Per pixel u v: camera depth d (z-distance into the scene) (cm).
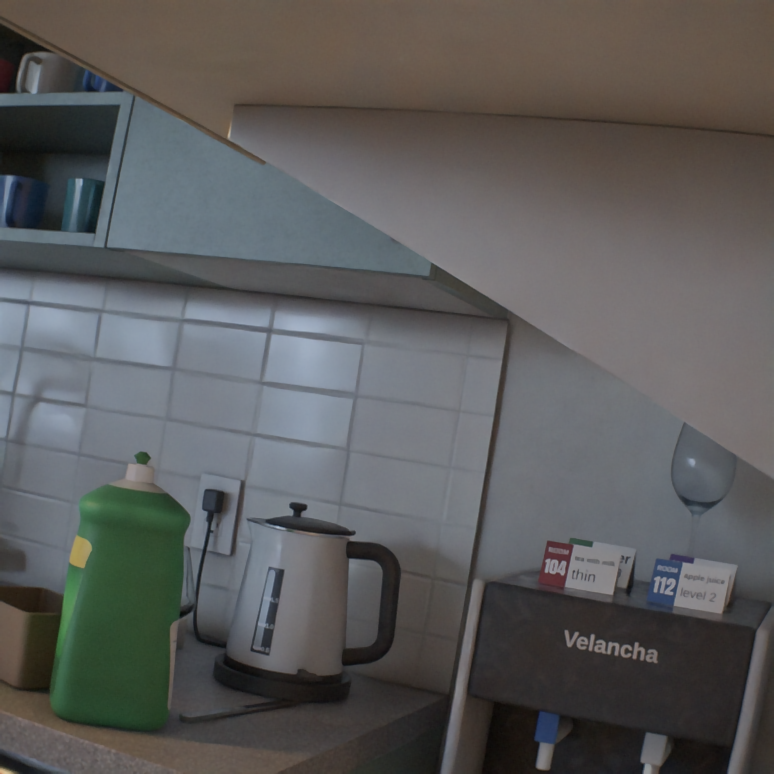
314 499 172.1
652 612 119.0
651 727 117.6
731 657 115.3
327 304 174.0
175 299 183.7
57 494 189.1
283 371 175.7
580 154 33.8
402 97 34.7
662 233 32.8
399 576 151.2
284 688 144.5
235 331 179.3
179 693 138.8
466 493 163.8
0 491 193.6
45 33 32.6
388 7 27.1
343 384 172.0
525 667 123.1
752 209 31.9
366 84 33.9
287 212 141.3
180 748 115.7
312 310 174.8
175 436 181.6
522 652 123.4
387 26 28.5
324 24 29.1
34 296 194.3
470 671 125.8
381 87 34.0
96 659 117.6
